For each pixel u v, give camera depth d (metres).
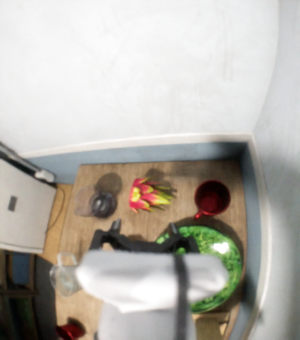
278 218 0.192
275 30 0.095
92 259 0.069
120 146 0.436
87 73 0.224
